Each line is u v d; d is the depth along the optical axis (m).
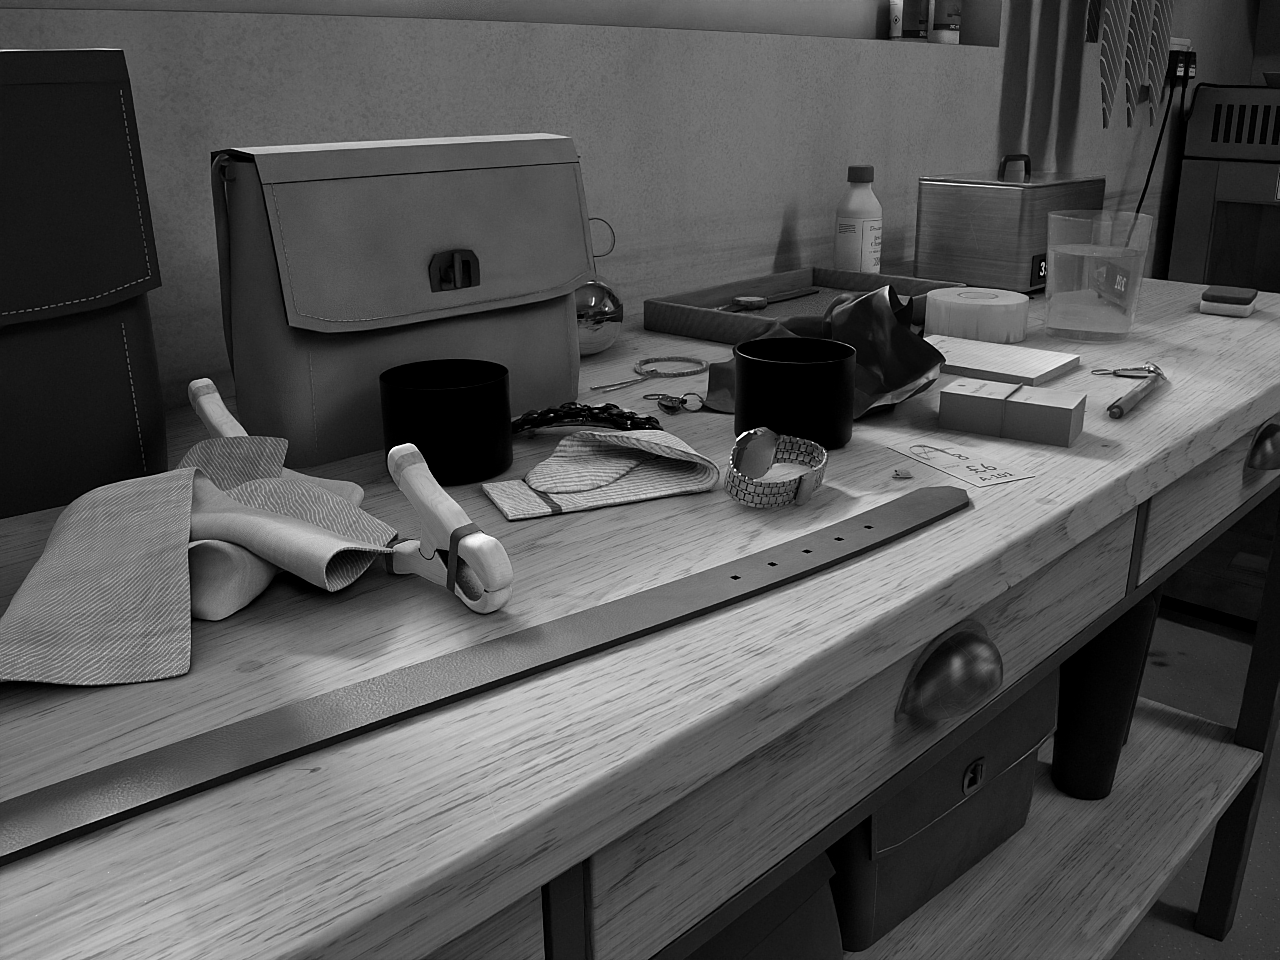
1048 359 0.959
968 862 1.185
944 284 1.214
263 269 0.684
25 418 0.631
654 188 1.199
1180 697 2.109
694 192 1.244
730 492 0.641
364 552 0.553
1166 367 0.964
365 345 0.726
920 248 1.344
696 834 0.503
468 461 0.682
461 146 0.753
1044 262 1.284
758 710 0.453
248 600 0.519
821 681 0.484
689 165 1.229
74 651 0.459
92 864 0.348
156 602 0.483
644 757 0.407
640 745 0.413
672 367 0.975
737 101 1.261
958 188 1.290
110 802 0.373
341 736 0.415
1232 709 2.063
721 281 1.311
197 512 0.573
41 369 0.630
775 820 0.550
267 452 0.633
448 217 0.744
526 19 1.109
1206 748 1.405
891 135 1.492
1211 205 2.136
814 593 0.536
